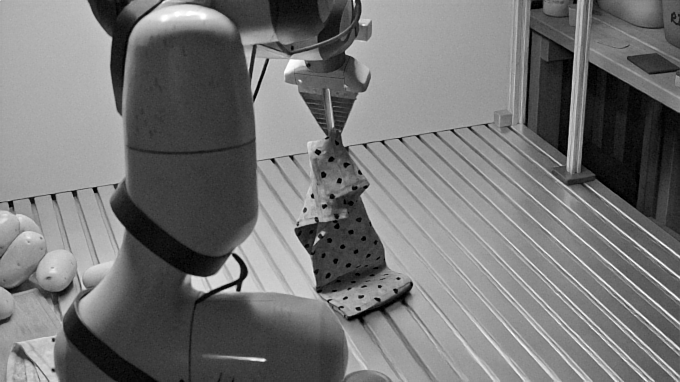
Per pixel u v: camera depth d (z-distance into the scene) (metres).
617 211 1.994
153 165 0.901
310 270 1.822
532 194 2.052
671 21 2.388
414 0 2.190
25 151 2.054
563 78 3.554
